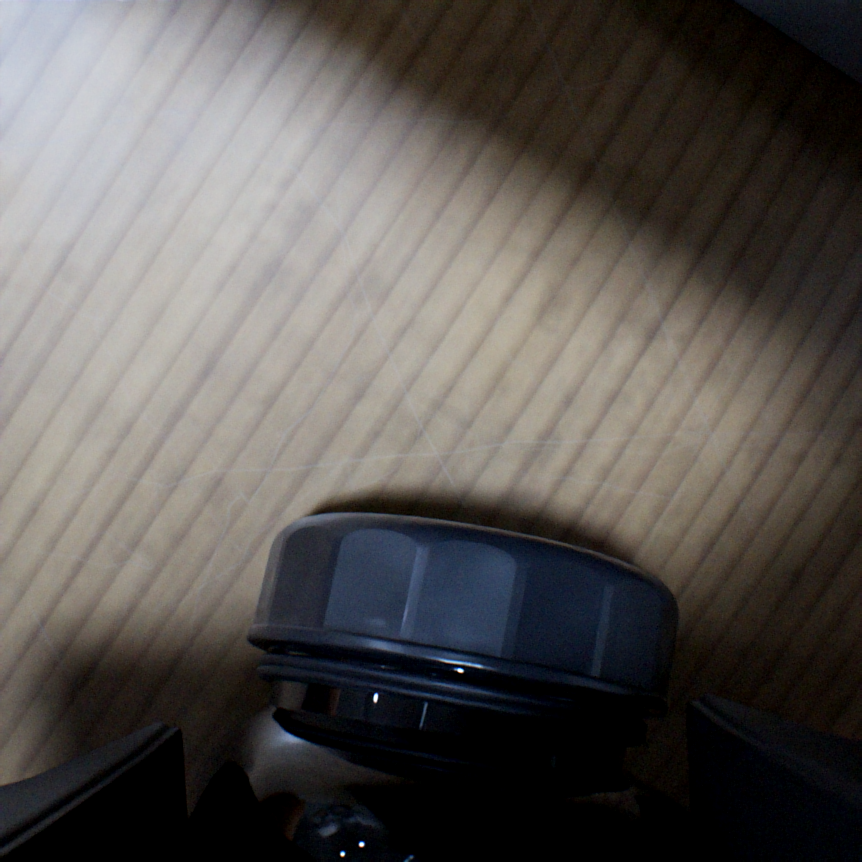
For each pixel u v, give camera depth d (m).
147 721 0.136
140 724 0.136
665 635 0.112
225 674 0.138
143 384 0.137
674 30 0.146
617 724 0.105
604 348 0.144
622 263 0.144
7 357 0.135
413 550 0.106
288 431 0.139
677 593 0.145
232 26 0.139
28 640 0.135
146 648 0.137
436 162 0.142
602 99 0.144
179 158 0.138
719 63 0.146
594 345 0.144
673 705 0.144
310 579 0.110
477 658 0.100
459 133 0.142
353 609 0.105
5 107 0.136
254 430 0.139
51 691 0.135
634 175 0.145
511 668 0.100
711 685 0.145
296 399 0.139
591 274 0.144
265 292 0.139
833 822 0.072
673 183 0.145
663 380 0.145
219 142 0.139
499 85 0.143
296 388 0.139
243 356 0.139
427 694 0.100
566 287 0.144
